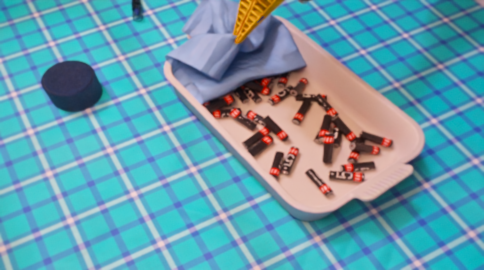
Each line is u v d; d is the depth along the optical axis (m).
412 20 0.880
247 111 0.736
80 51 0.835
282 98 0.757
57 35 0.857
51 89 0.727
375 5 0.902
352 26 0.871
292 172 0.691
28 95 0.780
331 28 0.868
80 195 0.679
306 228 0.652
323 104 0.736
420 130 0.653
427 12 0.892
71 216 0.661
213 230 0.650
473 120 0.753
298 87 0.749
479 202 0.674
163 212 0.665
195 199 0.676
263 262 0.625
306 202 0.664
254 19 0.645
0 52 0.833
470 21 0.878
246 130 0.732
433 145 0.727
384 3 0.905
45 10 0.893
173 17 0.883
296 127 0.735
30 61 0.822
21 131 0.740
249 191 0.683
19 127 0.745
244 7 0.660
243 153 0.632
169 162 0.710
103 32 0.861
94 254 0.631
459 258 0.629
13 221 0.657
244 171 0.701
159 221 0.657
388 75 0.805
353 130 0.732
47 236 0.645
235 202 0.673
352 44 0.845
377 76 0.804
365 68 0.814
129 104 0.770
